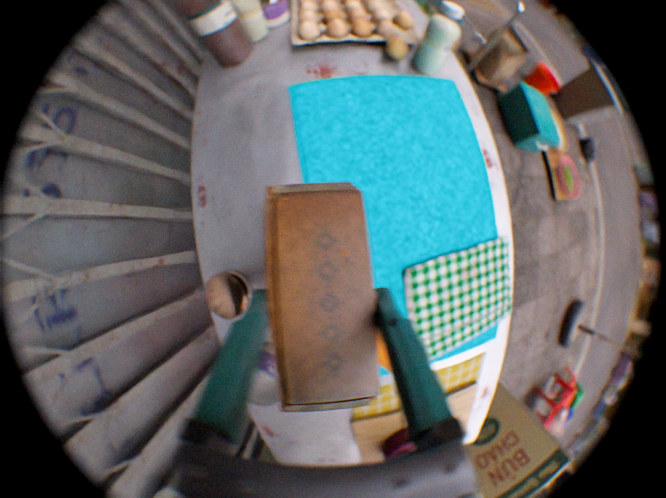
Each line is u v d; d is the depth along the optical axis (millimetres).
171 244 439
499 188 299
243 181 313
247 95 301
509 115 909
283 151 308
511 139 978
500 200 300
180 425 281
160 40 239
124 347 231
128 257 292
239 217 317
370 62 289
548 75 656
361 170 303
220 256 323
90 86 111
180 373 362
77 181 156
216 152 311
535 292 1053
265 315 119
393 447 289
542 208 1008
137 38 151
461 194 299
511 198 1020
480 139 293
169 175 409
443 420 50
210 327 513
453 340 315
